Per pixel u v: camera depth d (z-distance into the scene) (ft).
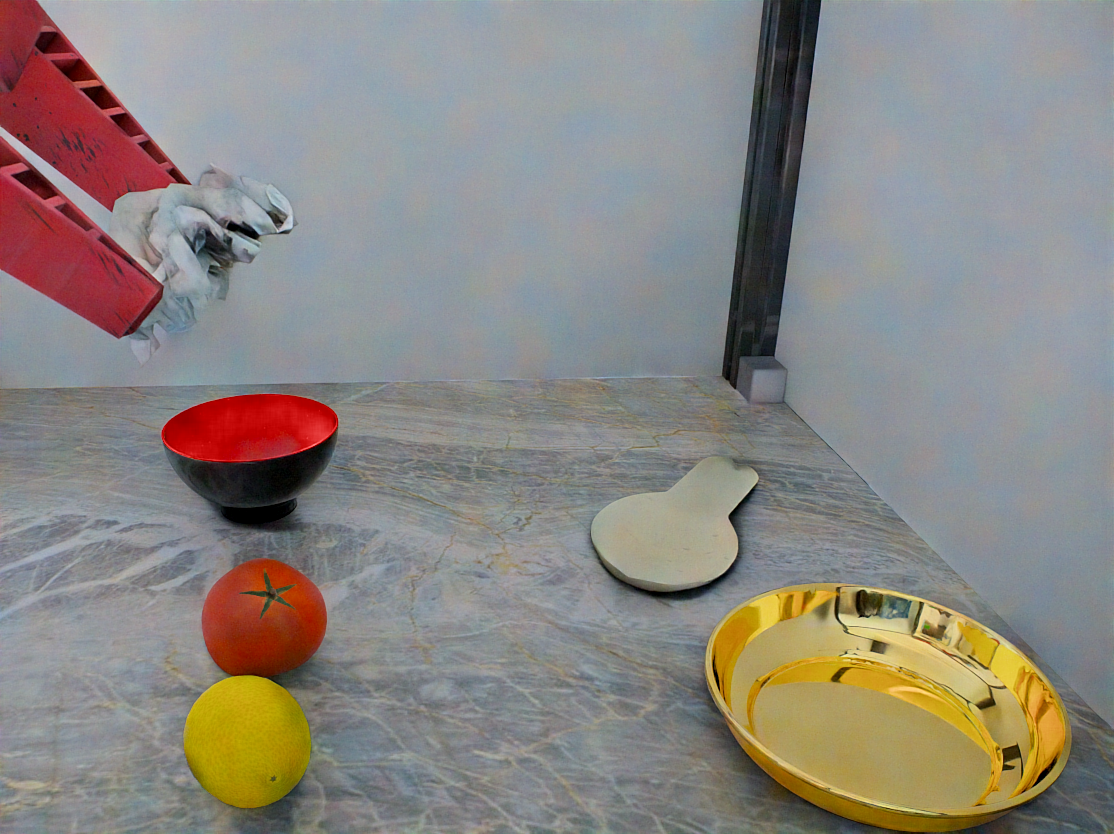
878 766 1.483
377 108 2.681
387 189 2.777
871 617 1.766
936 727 1.574
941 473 2.111
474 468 2.451
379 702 1.588
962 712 1.612
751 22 2.751
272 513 2.138
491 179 2.814
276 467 1.984
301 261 2.820
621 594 1.929
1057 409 1.719
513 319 3.001
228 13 2.519
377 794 1.395
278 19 2.546
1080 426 1.658
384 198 2.786
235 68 2.578
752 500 2.347
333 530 2.121
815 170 2.717
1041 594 1.774
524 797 1.403
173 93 2.576
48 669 1.621
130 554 1.986
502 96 2.724
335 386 2.958
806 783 1.302
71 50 0.882
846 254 2.542
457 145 2.759
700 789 1.432
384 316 2.929
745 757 1.501
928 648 1.716
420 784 1.418
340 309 2.898
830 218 2.631
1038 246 1.758
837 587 1.770
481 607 1.865
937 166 2.089
